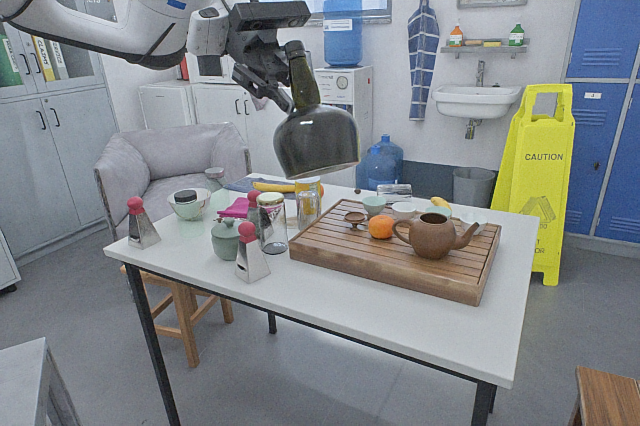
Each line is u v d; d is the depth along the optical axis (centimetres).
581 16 198.2
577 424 105.8
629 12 189.5
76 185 267.6
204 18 61.6
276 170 318.2
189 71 340.6
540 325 183.8
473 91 266.0
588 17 197.1
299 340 181.2
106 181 185.1
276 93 60.8
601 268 222.4
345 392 154.9
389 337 74.3
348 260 91.6
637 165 210.7
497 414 143.9
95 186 279.1
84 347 182.7
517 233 107.5
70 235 271.8
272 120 301.7
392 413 145.8
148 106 344.6
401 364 166.3
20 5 52.0
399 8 278.0
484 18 256.8
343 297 85.6
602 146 214.7
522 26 249.1
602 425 89.0
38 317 203.3
